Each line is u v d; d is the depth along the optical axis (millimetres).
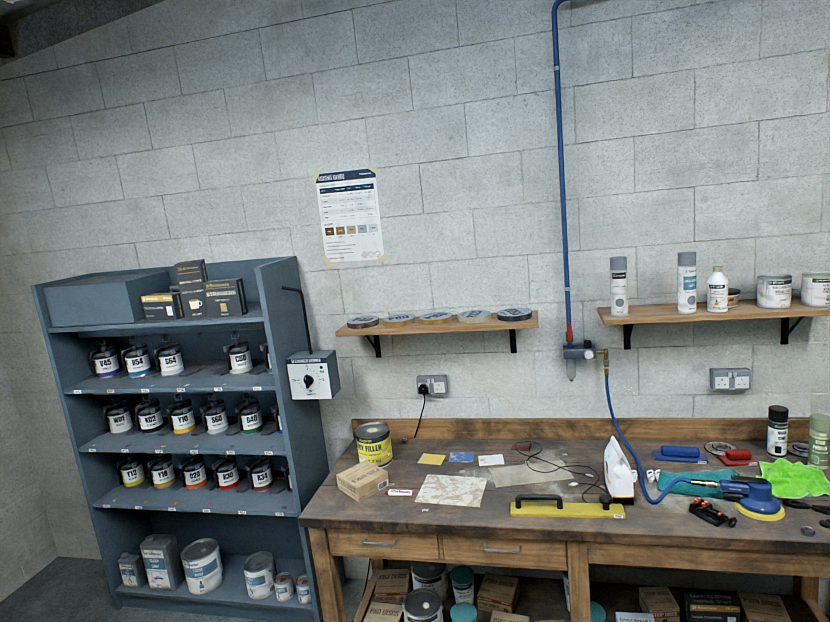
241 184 2527
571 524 1818
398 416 2617
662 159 2094
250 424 2585
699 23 1964
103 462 2813
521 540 1867
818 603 2354
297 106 2379
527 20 2091
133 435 2748
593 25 2043
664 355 2263
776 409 2049
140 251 2740
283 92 2379
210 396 2817
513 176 2236
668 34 1994
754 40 1938
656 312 2091
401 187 2354
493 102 2189
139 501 2699
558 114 2091
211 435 2641
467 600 2377
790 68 1932
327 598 2111
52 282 2579
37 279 2932
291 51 2329
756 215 2065
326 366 2324
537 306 2338
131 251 2751
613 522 1804
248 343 2565
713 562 1717
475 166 2262
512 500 1992
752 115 1992
